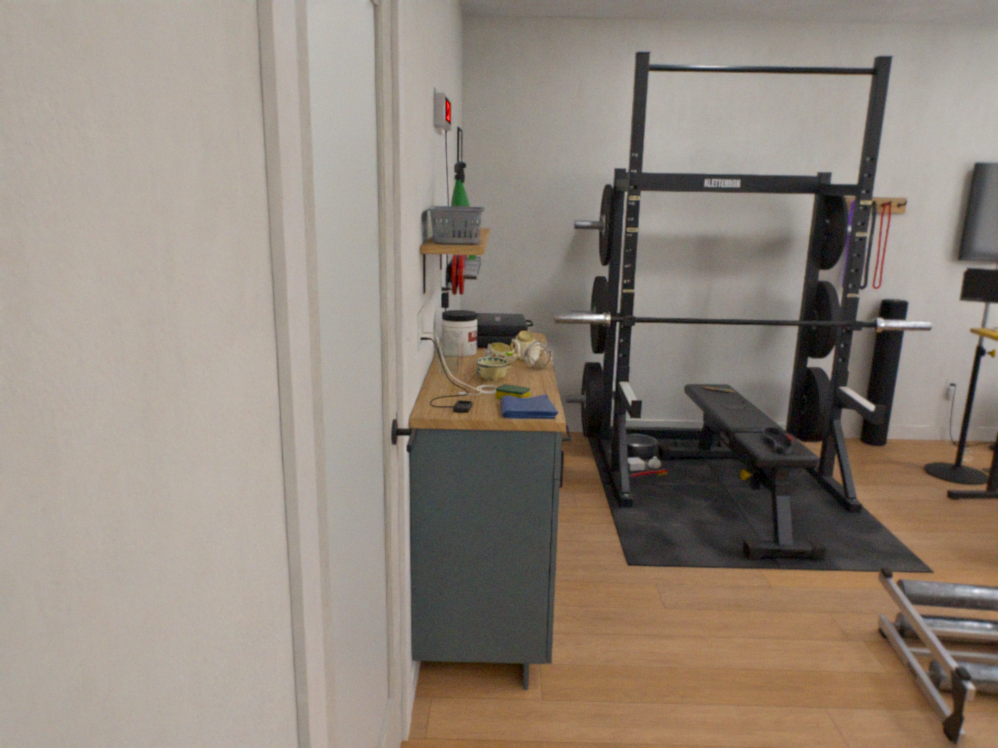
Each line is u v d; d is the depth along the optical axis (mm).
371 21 1531
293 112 876
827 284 4246
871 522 3618
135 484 551
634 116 3591
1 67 395
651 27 4249
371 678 1707
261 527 846
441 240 2392
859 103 4334
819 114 4352
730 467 4279
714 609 2873
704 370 4750
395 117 1738
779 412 4812
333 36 1203
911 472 4277
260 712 857
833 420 3940
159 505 590
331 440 1251
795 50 4268
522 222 4535
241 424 773
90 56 479
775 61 4284
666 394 4794
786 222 4510
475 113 4381
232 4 722
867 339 4683
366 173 1512
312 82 1080
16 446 414
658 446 4594
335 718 1261
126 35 524
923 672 2432
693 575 3117
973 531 3562
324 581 1159
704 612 2852
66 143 455
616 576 3098
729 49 4272
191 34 631
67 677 469
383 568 1851
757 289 4615
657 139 4402
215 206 691
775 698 2385
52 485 449
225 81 709
